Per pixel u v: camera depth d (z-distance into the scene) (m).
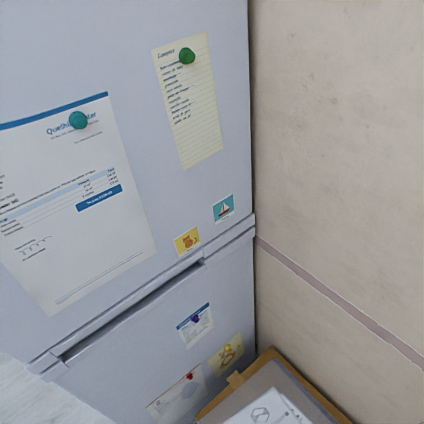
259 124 0.592
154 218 0.541
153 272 0.617
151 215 0.533
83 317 0.554
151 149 0.463
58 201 0.408
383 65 0.366
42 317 0.491
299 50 0.440
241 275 0.879
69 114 0.358
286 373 1.095
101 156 0.416
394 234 0.494
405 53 0.342
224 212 0.662
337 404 1.044
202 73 0.449
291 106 0.511
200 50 0.425
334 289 0.699
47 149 0.363
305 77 0.459
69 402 1.424
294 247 0.728
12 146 0.336
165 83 0.420
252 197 0.748
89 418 1.375
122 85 0.382
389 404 0.785
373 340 0.691
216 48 0.441
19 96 0.318
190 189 0.562
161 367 0.855
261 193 0.710
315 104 0.473
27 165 0.357
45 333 0.512
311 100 0.475
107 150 0.417
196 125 0.494
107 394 0.745
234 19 0.433
